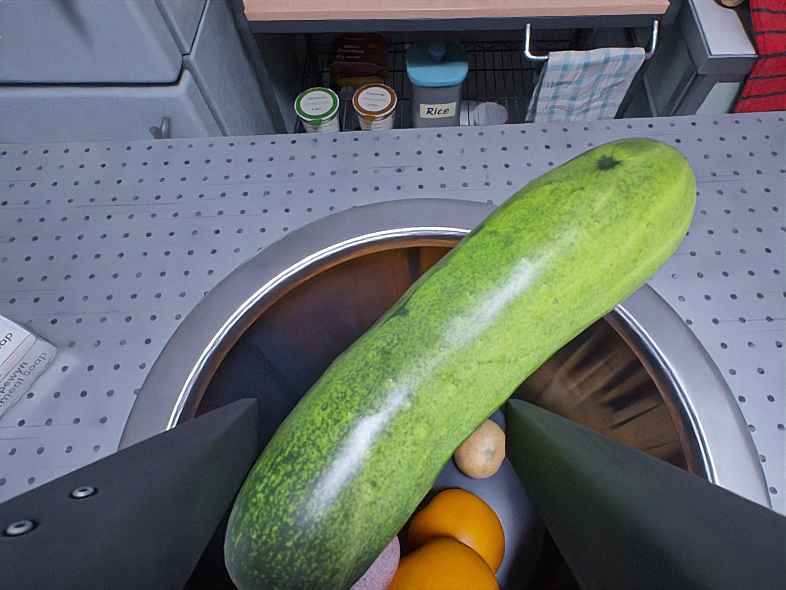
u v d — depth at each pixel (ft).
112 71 2.095
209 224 1.791
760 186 1.782
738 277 1.625
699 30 2.311
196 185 1.873
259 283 0.698
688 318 1.568
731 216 1.730
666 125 1.924
